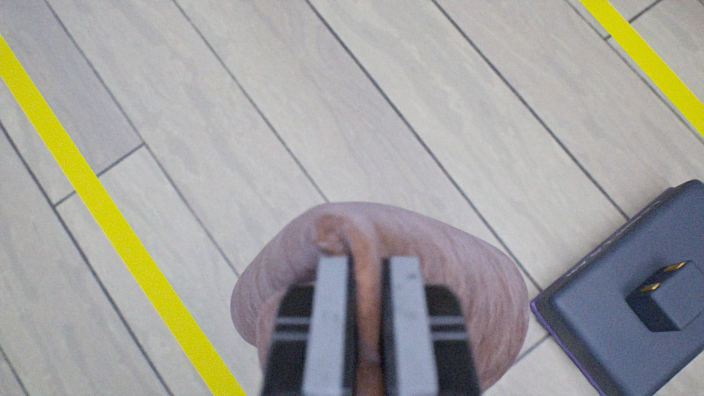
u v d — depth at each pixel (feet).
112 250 1.194
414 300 0.327
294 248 0.488
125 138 1.247
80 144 1.247
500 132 1.229
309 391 0.269
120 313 1.165
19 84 1.281
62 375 1.141
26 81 1.282
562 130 1.226
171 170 1.229
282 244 0.538
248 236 1.193
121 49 1.294
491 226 1.185
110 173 1.231
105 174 1.230
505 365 0.690
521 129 1.229
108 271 1.185
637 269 1.012
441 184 1.207
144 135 1.247
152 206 1.212
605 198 1.192
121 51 1.293
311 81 1.265
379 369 0.382
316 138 1.236
